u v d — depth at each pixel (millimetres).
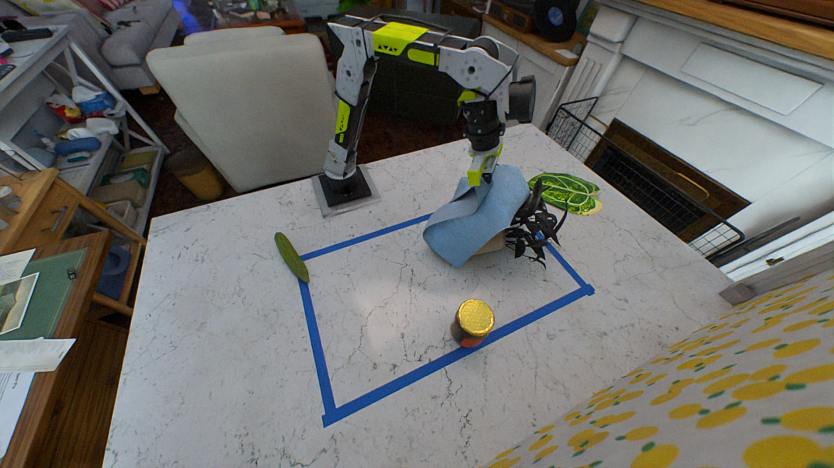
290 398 515
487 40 408
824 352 250
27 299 588
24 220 912
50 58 1308
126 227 1353
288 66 1294
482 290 660
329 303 633
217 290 648
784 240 842
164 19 3085
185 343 573
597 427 358
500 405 514
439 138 2269
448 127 2376
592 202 836
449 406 512
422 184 892
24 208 932
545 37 1521
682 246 754
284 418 496
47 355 521
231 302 630
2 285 607
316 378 537
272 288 654
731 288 638
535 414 506
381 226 779
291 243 737
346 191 823
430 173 927
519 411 509
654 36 1003
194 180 1631
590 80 1254
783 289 555
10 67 1097
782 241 847
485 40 407
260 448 469
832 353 242
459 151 1007
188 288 650
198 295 640
